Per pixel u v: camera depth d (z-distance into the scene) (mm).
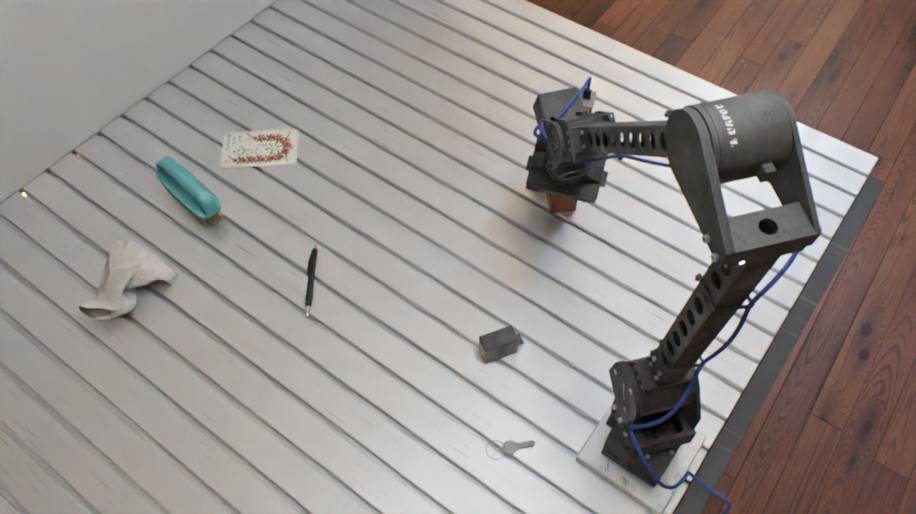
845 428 1811
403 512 1012
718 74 2498
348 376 1124
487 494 1025
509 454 1061
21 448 1072
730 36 2603
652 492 1006
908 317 1978
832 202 1297
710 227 605
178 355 1161
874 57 2535
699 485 1031
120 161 1368
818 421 1821
